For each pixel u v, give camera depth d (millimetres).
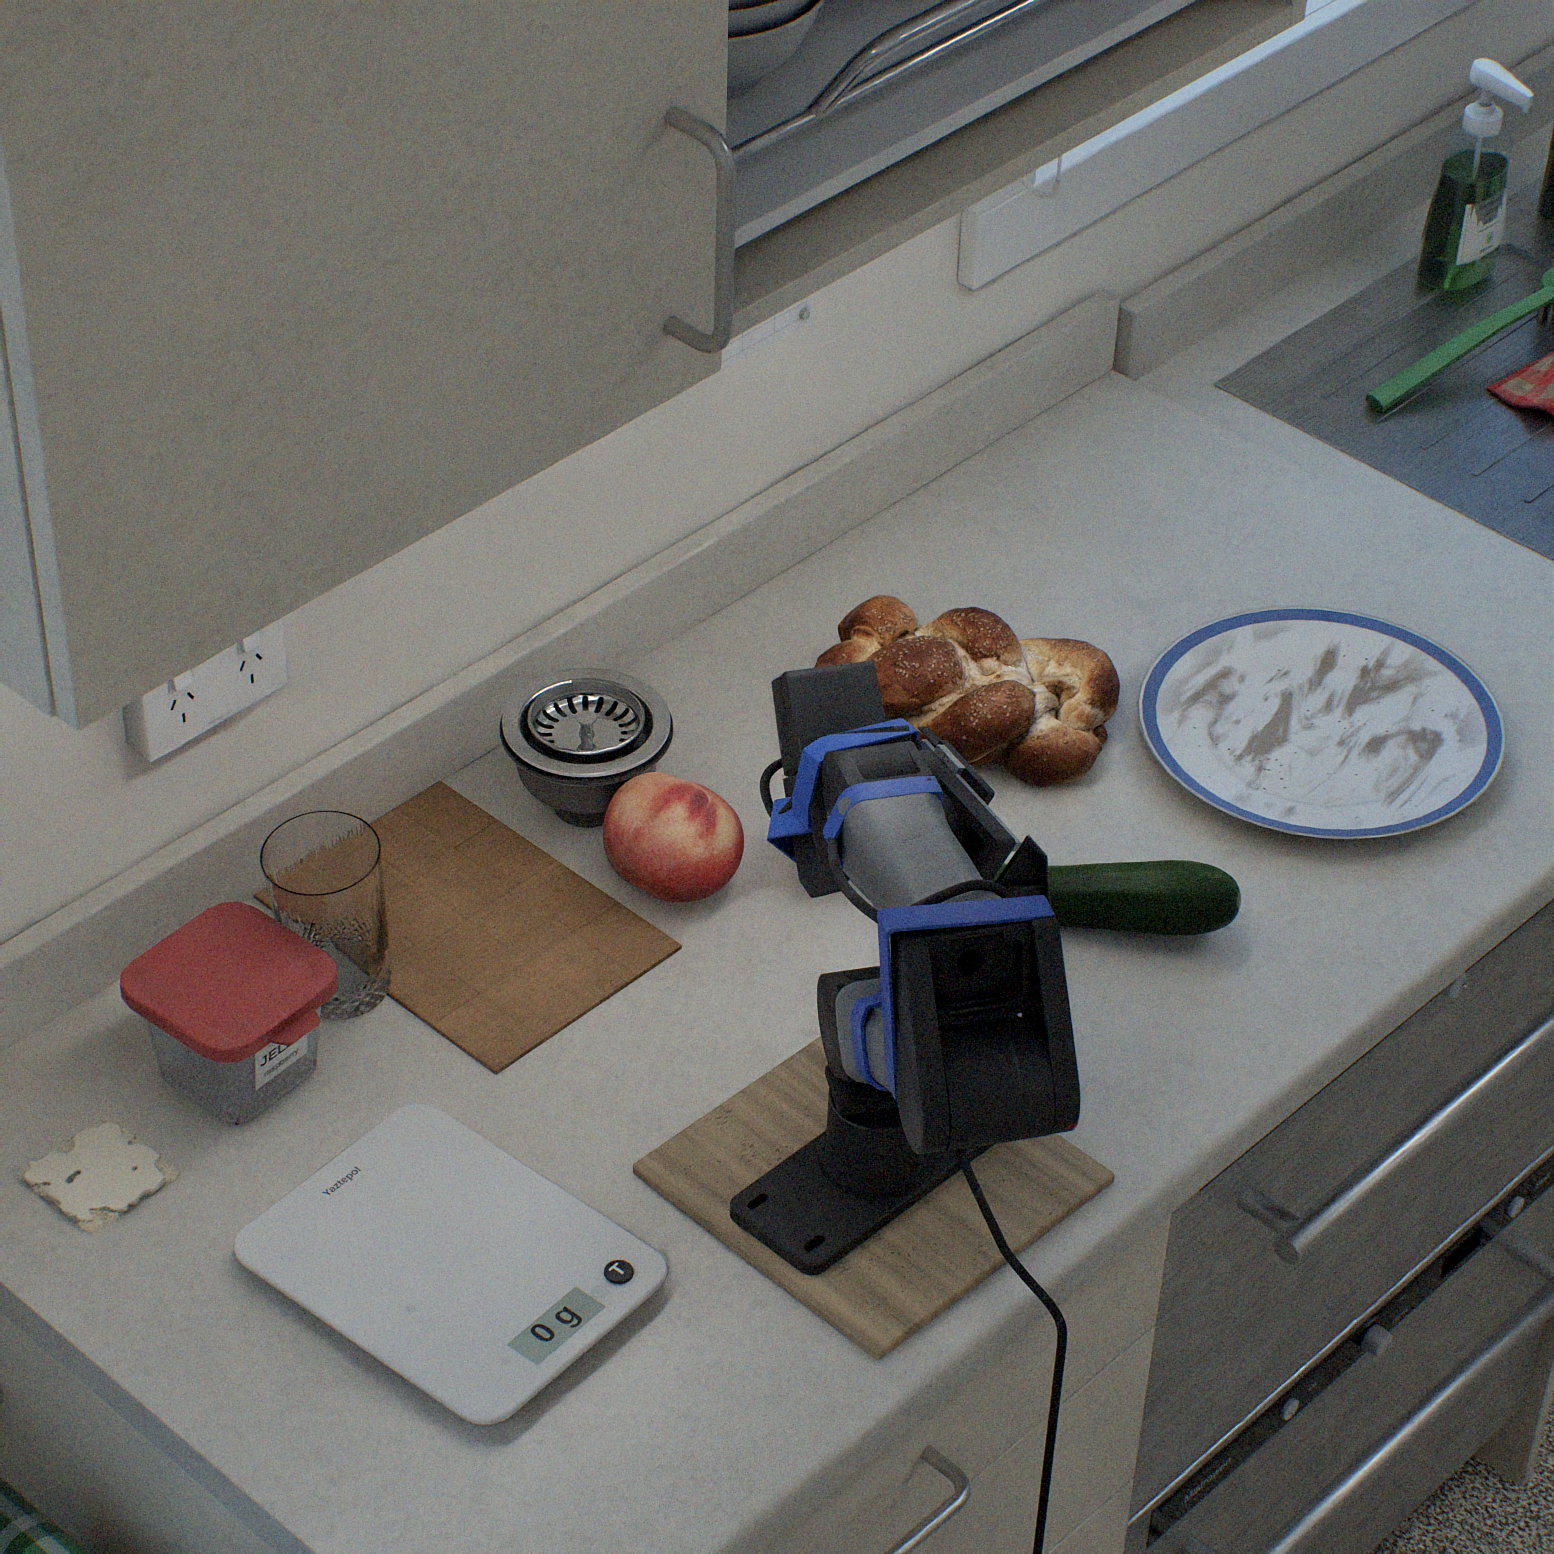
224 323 1725
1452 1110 2536
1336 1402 2823
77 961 2367
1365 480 2899
